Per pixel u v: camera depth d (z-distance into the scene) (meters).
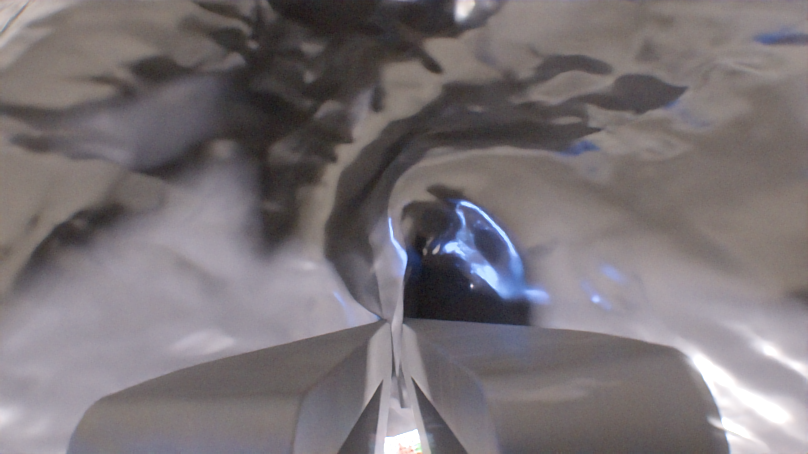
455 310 0.115
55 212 0.102
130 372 0.109
